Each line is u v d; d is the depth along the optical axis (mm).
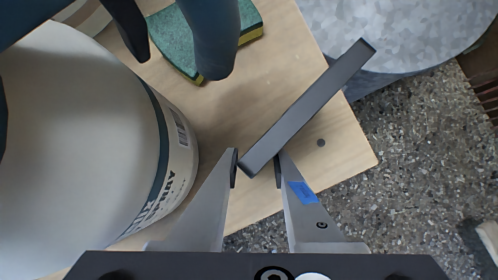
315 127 283
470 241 1067
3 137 84
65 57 118
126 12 103
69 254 124
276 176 148
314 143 282
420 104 1152
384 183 1128
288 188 126
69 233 117
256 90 287
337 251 85
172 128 190
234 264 67
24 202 100
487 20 571
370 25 551
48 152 102
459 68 1158
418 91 1155
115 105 125
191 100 288
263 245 1114
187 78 284
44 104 103
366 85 710
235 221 277
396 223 1114
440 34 557
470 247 1079
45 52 113
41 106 102
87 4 254
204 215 107
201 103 287
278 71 289
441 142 1138
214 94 288
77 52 124
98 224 125
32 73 104
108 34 295
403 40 555
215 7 125
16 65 101
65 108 108
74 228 118
